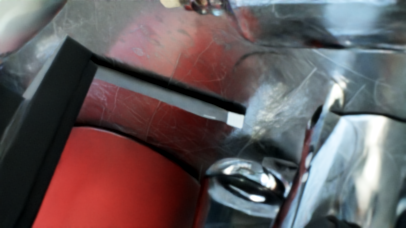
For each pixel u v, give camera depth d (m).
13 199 0.057
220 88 0.267
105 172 0.347
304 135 0.271
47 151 0.065
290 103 0.253
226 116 0.280
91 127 0.373
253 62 0.238
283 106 0.257
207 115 0.282
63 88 0.074
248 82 0.253
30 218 0.058
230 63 0.246
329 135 0.238
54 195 0.346
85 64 0.081
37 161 0.063
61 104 0.072
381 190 0.205
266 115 0.271
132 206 0.341
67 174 0.353
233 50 0.237
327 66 0.218
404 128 0.224
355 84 0.220
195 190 0.375
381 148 0.218
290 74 0.234
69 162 0.359
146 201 0.345
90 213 0.333
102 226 0.330
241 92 0.262
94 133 0.367
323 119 0.243
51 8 0.184
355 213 0.200
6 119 0.074
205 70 0.259
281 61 0.229
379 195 0.203
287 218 0.220
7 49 0.194
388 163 0.213
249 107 0.271
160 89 0.285
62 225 0.330
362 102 0.228
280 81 0.241
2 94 0.077
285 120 0.267
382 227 0.195
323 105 0.243
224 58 0.245
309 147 0.243
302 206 0.217
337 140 0.232
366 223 0.197
